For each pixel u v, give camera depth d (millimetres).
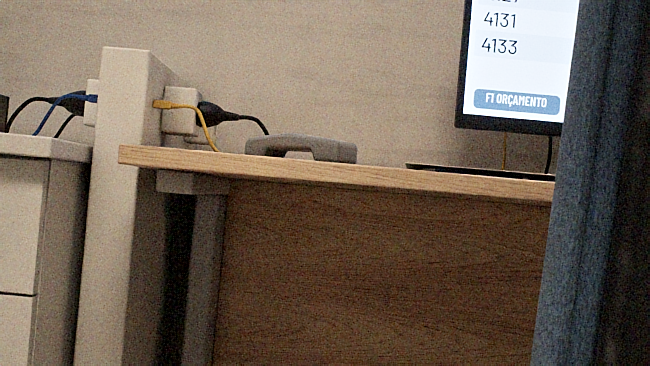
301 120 1855
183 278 1828
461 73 1616
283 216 1687
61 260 1222
